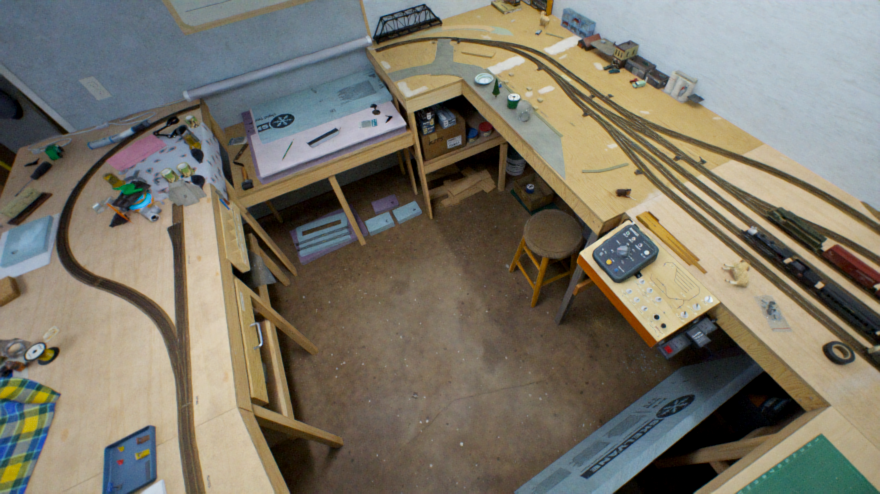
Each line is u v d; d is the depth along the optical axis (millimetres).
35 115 2560
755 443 1087
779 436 931
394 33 2245
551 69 1912
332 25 2109
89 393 1085
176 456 967
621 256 1218
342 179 2956
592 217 1366
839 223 1234
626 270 1200
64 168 1740
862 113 1185
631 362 2022
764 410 1381
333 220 2717
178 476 939
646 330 1158
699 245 1225
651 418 1526
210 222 1459
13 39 1586
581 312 2216
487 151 2990
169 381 1088
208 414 1024
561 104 1739
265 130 2024
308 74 2246
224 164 2420
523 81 1877
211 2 1789
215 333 1170
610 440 1576
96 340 1187
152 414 1036
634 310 1183
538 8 2315
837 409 915
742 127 1538
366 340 2216
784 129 1402
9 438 1025
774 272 1146
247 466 940
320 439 1641
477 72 1956
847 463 847
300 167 1943
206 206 1514
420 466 1808
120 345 1170
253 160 1944
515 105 1727
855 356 984
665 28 1665
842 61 1178
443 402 1974
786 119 1383
